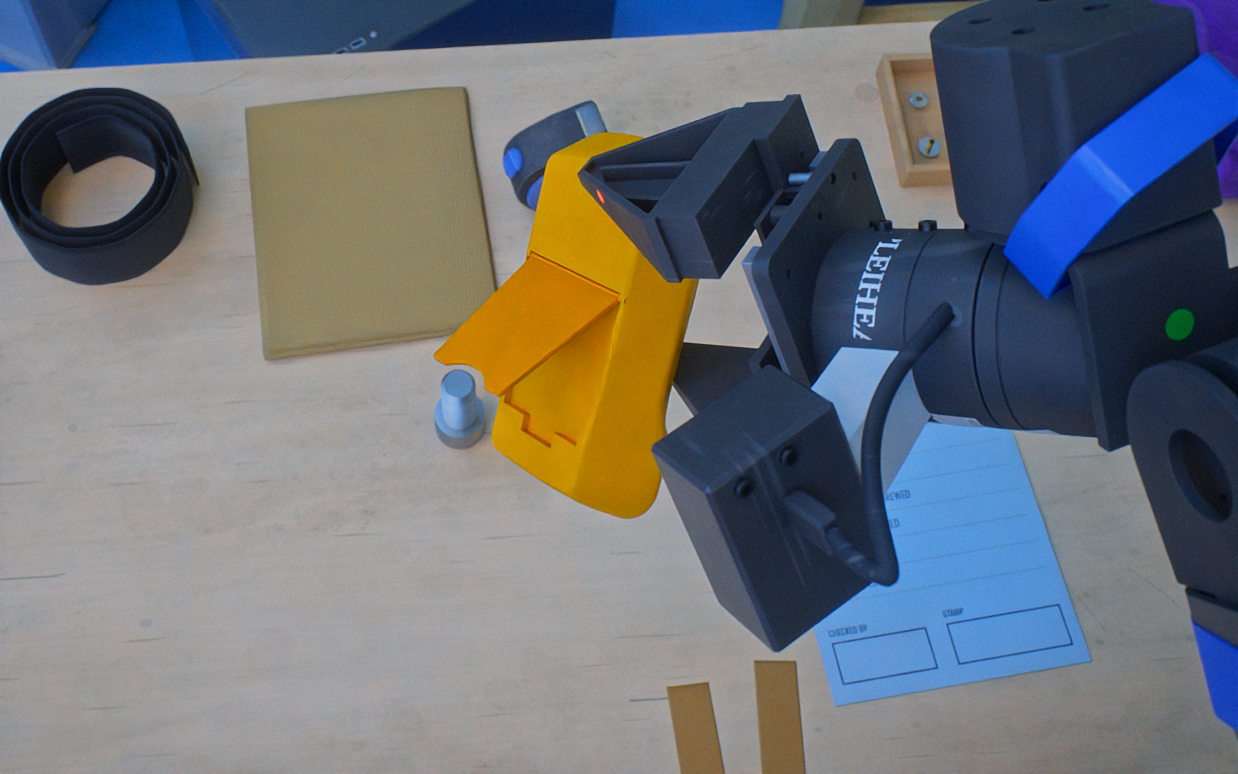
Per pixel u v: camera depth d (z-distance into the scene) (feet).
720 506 1.464
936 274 1.609
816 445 1.493
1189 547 1.359
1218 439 1.267
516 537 3.081
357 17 5.366
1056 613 2.997
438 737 2.904
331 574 3.050
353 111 3.520
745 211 1.714
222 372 3.252
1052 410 1.542
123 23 7.074
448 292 3.309
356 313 3.288
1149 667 2.951
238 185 3.462
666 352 1.988
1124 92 1.385
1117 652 2.965
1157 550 3.057
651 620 3.002
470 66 3.605
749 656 2.968
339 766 2.881
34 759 2.892
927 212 3.414
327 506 3.114
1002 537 3.068
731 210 1.693
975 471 3.132
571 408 2.035
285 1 5.401
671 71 3.593
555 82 3.582
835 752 2.885
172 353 3.273
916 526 3.080
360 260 3.347
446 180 3.436
